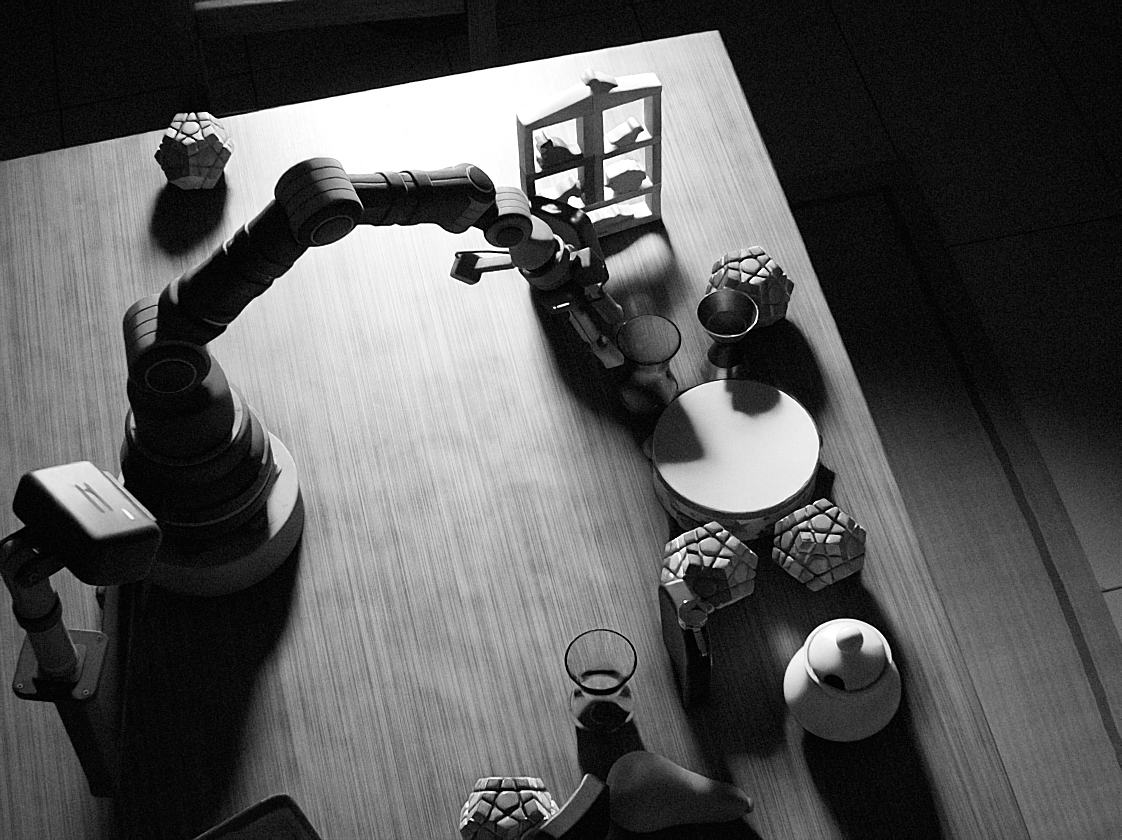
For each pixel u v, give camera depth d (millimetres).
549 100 2068
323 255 2214
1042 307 3134
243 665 1927
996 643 2794
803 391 2091
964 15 3509
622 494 2026
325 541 2004
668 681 1905
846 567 1913
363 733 1883
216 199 2266
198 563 1937
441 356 2130
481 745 1873
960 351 3084
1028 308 3134
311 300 2178
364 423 2084
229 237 2233
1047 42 3467
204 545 1947
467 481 2040
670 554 1931
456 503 2025
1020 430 2997
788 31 3495
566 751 1867
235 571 1948
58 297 2192
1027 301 3142
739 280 2087
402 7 2660
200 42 2683
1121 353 3079
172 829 1831
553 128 2311
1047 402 3031
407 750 1872
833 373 2103
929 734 1865
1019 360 3077
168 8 2610
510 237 1844
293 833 1553
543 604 1957
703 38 2388
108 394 2115
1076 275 3169
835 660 1805
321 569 1986
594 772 1854
